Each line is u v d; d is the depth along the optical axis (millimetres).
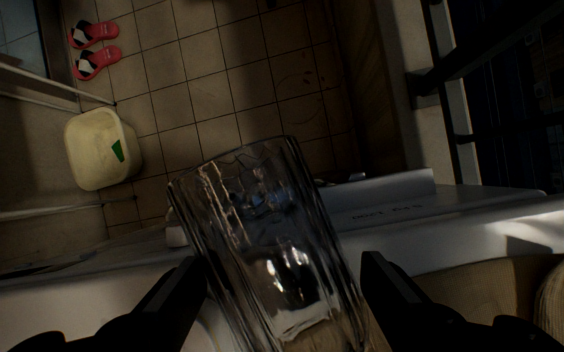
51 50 1024
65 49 1090
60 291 165
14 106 838
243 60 991
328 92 956
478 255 129
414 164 413
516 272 125
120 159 1070
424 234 132
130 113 1068
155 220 1083
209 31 1002
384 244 135
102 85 1079
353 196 217
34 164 871
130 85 1061
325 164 974
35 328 170
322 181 381
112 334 56
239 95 1002
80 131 1015
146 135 1065
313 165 980
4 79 823
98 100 1085
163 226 485
